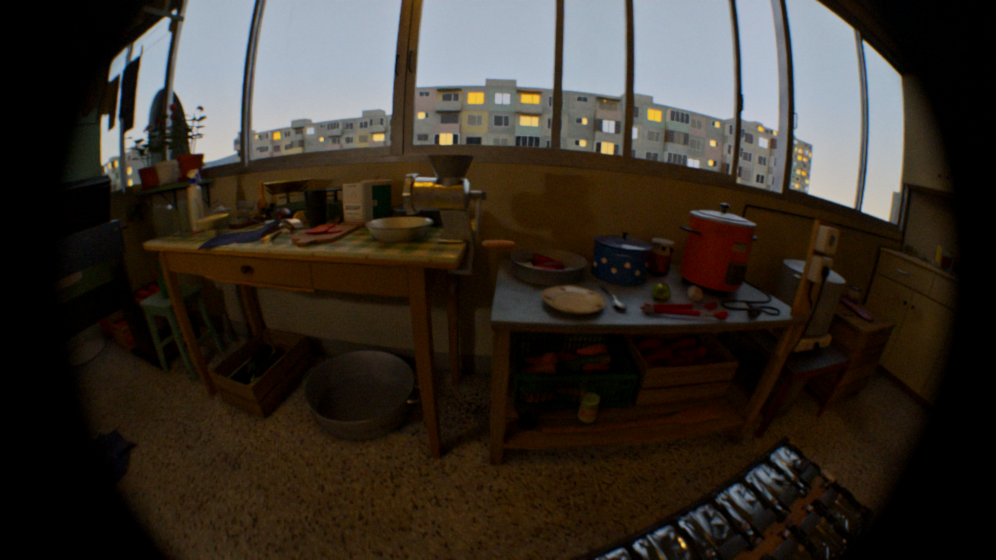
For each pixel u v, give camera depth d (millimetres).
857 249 1172
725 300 849
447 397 1260
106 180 615
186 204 1194
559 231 1213
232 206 1199
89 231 540
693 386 1015
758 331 1141
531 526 695
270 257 682
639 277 974
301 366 1243
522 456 970
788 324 723
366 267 731
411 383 1229
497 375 796
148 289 1160
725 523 509
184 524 370
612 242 980
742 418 903
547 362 1138
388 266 728
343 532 592
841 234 1151
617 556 493
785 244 1191
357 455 890
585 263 1028
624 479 848
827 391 938
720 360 1102
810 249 671
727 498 586
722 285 866
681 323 722
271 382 1010
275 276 748
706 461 863
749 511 519
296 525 563
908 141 835
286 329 1409
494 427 861
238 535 445
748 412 882
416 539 623
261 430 873
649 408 1034
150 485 406
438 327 1361
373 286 746
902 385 806
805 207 1124
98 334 927
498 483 852
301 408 1049
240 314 1400
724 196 1138
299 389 1157
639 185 1144
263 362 1070
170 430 668
